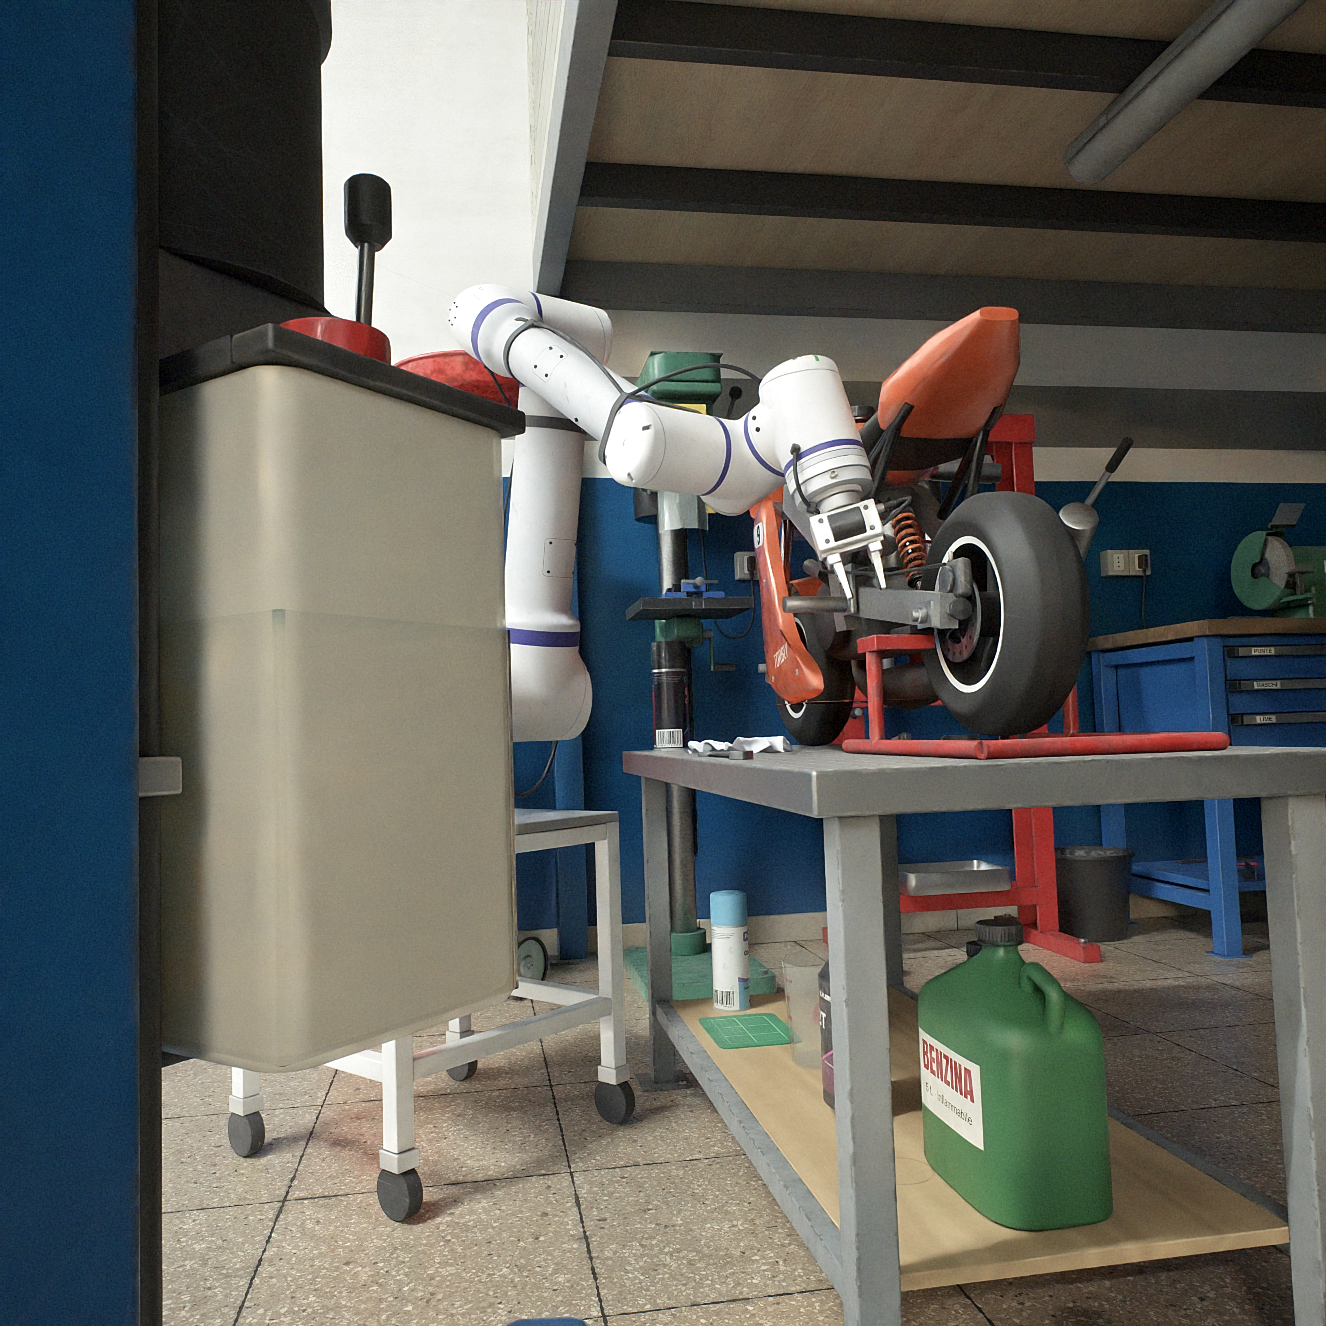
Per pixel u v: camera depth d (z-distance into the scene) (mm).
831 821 953
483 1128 1769
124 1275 355
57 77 361
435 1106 1882
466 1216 1447
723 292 3258
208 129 498
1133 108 2209
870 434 1411
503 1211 1459
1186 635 2921
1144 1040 2130
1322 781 986
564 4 2118
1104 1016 2309
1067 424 3496
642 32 2051
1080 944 2831
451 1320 1191
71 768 350
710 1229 1387
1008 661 1139
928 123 2521
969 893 2986
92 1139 349
